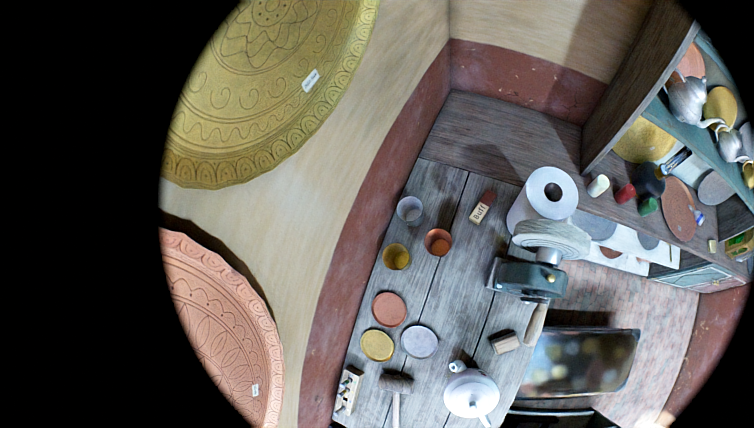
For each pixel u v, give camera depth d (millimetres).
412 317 631
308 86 234
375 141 487
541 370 945
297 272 329
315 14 175
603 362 934
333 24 215
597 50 517
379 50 358
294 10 141
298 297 338
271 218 250
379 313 627
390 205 691
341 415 496
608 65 546
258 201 220
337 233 441
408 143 678
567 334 1003
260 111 175
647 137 678
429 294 654
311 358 389
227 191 165
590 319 1335
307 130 254
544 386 912
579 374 922
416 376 570
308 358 377
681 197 757
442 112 855
